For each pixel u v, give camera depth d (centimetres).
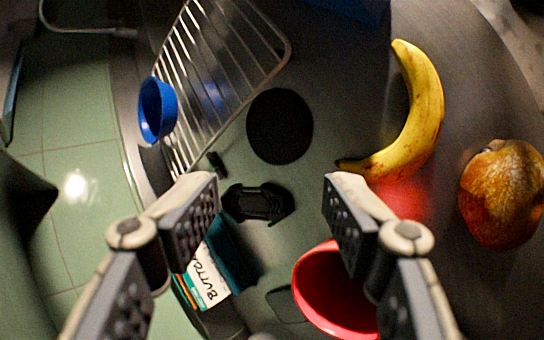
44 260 24.8
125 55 56.9
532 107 8.3
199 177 6.8
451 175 15.8
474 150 13.9
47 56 38.7
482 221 10.8
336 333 16.2
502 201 9.0
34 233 25.4
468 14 10.9
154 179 47.5
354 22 19.2
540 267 7.1
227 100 33.6
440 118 14.0
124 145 46.3
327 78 22.8
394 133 19.2
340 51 21.1
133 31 53.5
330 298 19.8
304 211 27.8
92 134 43.1
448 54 13.8
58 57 41.6
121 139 47.7
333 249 15.1
